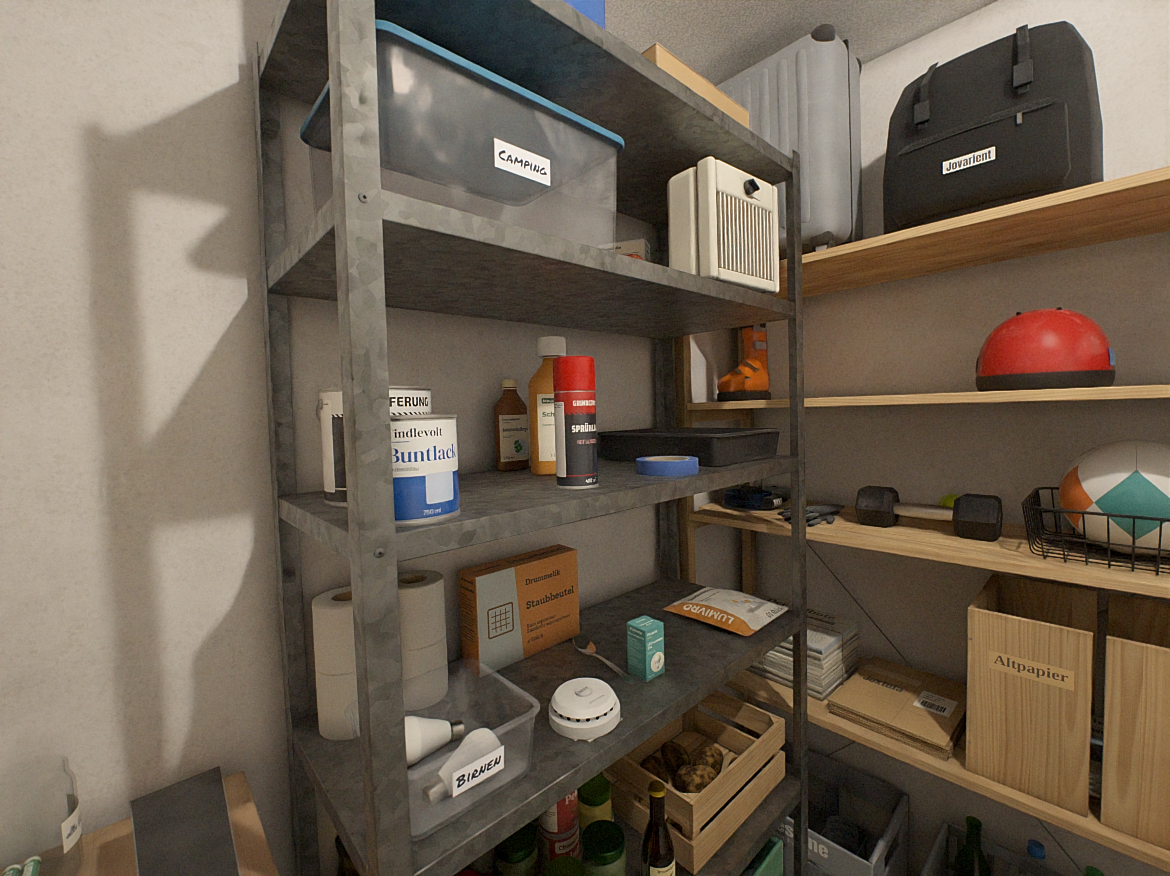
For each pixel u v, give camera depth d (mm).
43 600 610
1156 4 975
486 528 569
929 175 979
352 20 463
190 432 710
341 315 482
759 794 1076
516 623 953
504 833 587
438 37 659
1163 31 970
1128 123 1014
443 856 534
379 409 484
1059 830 1143
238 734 749
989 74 937
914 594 1349
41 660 608
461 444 1002
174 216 695
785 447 1599
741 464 999
